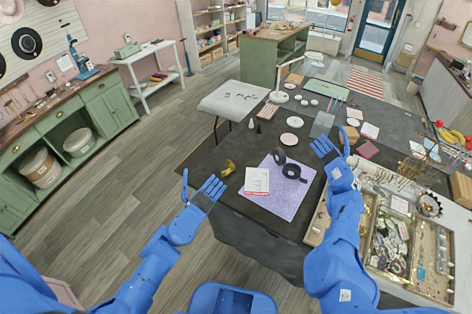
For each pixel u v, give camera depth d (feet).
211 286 3.246
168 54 10.388
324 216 2.306
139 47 7.500
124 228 5.289
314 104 3.853
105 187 6.319
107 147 7.750
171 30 9.690
